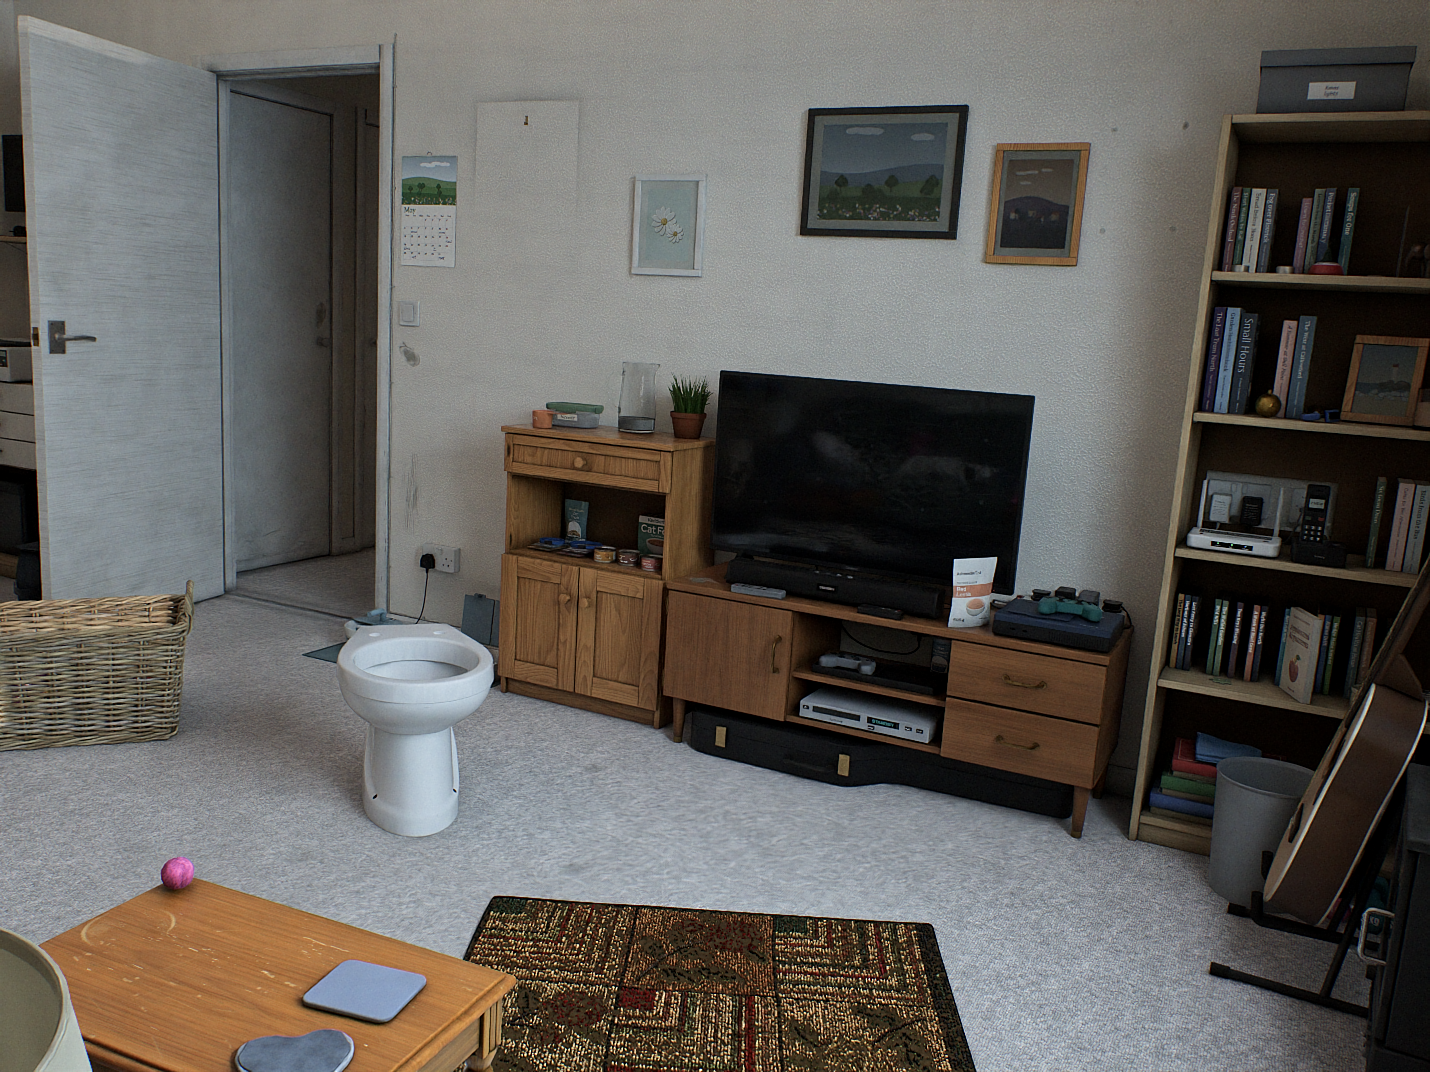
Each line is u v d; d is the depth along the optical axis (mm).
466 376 4106
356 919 2365
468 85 3943
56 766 3019
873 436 3267
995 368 3283
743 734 3312
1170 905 2638
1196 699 3136
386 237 4162
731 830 2886
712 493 3518
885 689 3128
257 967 1310
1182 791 2933
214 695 3620
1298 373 2750
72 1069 330
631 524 3849
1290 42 2861
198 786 2951
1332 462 2918
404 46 4039
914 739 3095
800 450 3371
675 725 3449
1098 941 2459
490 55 3888
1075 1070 2018
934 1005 2179
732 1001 2155
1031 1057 2047
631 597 3526
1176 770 2943
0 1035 399
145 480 4329
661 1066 1951
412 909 2417
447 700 2628
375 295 5703
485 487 4133
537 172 3867
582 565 3606
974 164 3236
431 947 2279
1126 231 3084
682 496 3494
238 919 1408
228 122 4577
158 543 4426
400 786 2751
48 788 2886
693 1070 1951
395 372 4246
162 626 3153
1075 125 3106
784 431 3385
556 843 2757
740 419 3443
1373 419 2724
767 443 3414
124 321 4153
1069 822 3060
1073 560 3257
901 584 3157
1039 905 2600
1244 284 2825
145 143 4154
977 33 3186
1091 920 2547
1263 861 2527
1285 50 2622
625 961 2260
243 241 4983
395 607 4395
